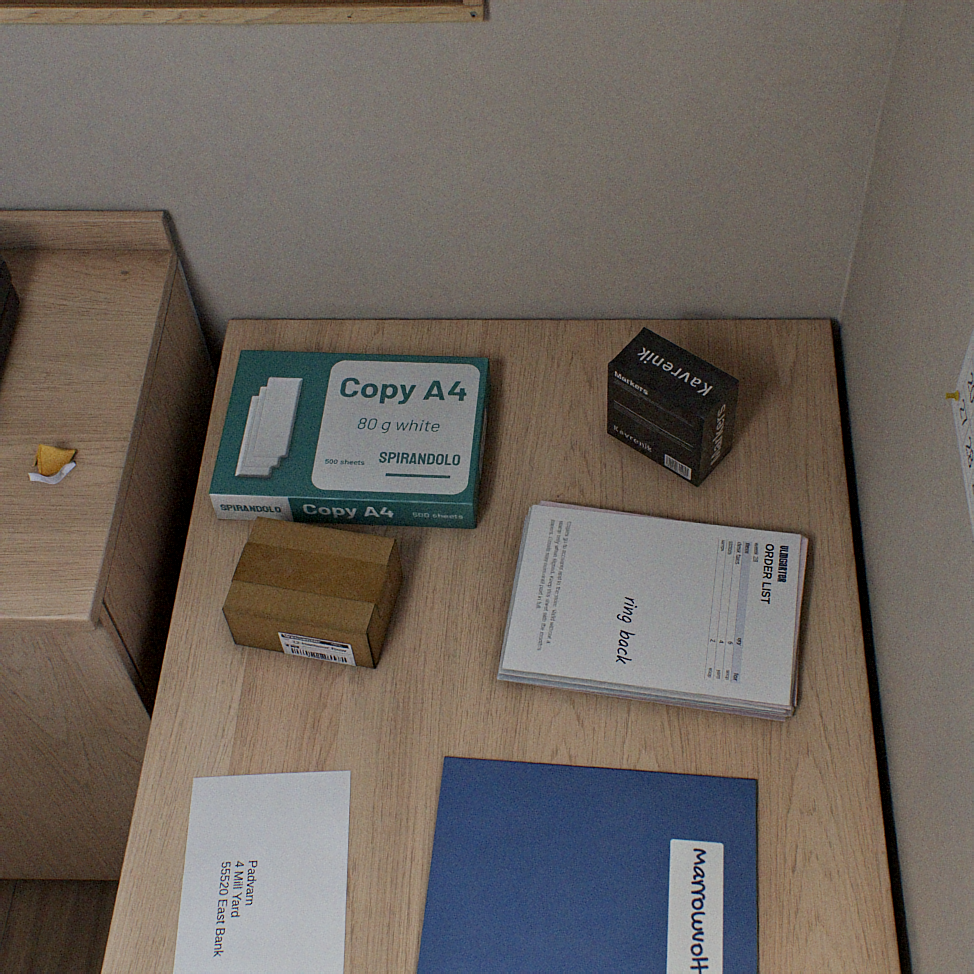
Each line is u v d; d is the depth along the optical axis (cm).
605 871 155.1
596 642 167.7
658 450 181.4
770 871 154.8
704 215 183.9
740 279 192.4
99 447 172.2
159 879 157.9
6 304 179.8
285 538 171.1
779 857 155.6
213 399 193.4
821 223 184.1
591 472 183.7
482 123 174.2
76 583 162.1
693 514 179.5
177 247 192.9
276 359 189.6
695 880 154.1
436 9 160.2
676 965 149.5
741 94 169.2
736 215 183.7
